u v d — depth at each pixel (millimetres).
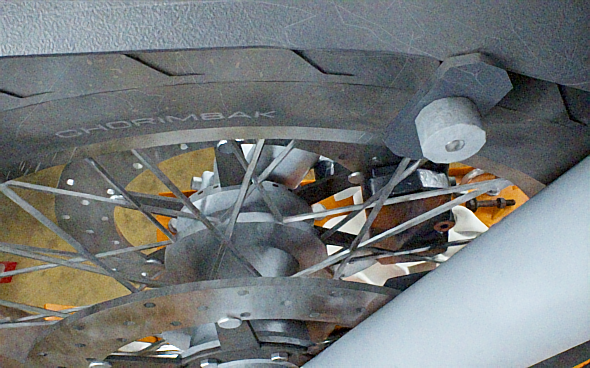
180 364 391
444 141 178
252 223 420
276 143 407
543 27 175
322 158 491
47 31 157
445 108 176
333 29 164
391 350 256
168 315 320
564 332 197
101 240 498
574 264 180
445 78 172
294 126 240
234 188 445
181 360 392
